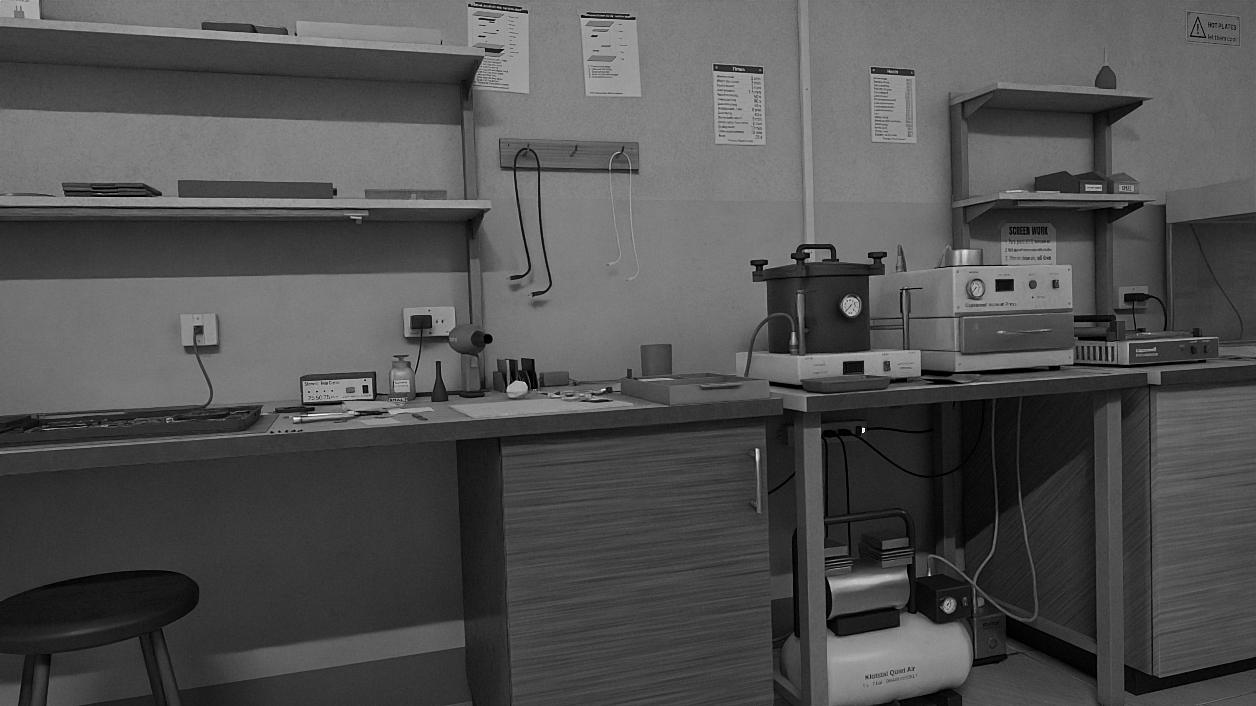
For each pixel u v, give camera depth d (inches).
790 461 94.74
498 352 84.22
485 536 66.60
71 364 72.82
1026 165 103.68
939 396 67.64
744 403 62.32
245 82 76.41
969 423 99.51
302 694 79.42
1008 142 102.75
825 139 94.94
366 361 80.34
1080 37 105.70
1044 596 89.90
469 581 77.48
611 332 87.81
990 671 86.86
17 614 54.61
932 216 99.66
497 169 83.66
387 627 81.65
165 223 74.74
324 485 79.50
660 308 89.41
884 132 97.14
